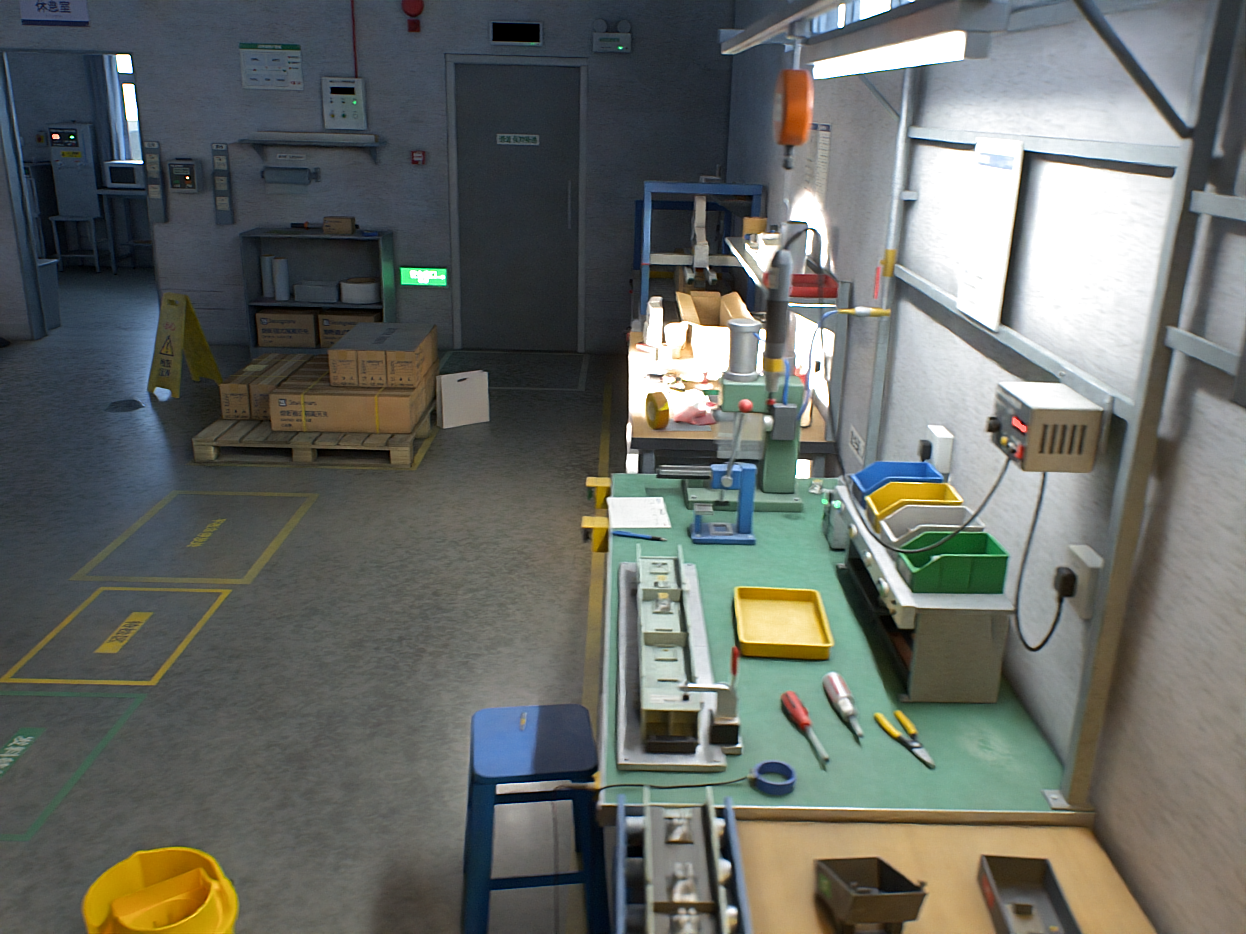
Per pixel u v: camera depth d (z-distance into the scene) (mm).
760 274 3865
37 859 2589
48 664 3466
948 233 2396
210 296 7814
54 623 3732
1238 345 1265
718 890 1327
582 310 7908
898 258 2822
